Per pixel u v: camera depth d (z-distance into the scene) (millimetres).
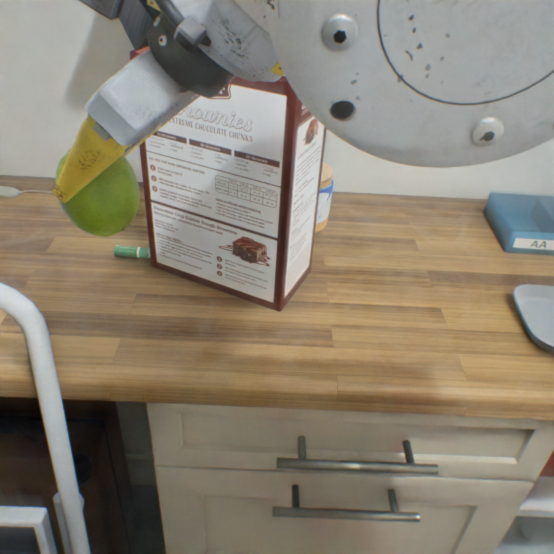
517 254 804
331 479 704
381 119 134
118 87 287
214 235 652
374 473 695
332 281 727
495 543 792
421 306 693
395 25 118
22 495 911
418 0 114
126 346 610
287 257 632
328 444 673
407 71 126
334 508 757
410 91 129
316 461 622
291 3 116
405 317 674
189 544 807
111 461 1035
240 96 539
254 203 600
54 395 561
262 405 591
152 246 713
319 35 120
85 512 959
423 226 857
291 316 665
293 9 117
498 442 665
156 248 711
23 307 507
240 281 673
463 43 121
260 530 794
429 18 117
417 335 648
